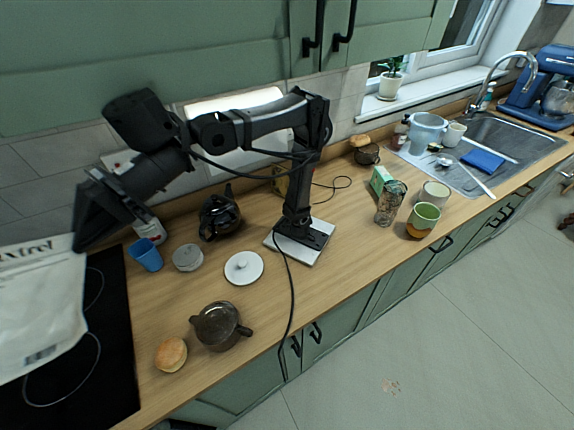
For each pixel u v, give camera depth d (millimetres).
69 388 540
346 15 467
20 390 539
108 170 704
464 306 1563
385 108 1150
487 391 1253
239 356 585
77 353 589
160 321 645
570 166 1532
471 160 1133
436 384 1276
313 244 785
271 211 929
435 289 1646
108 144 664
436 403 1221
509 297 1601
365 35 515
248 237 841
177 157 383
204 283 721
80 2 295
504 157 1169
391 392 1254
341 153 1179
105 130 641
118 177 344
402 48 589
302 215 696
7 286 291
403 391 1257
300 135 574
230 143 428
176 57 371
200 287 712
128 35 334
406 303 1581
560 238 1936
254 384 866
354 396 1245
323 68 511
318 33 416
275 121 460
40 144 591
